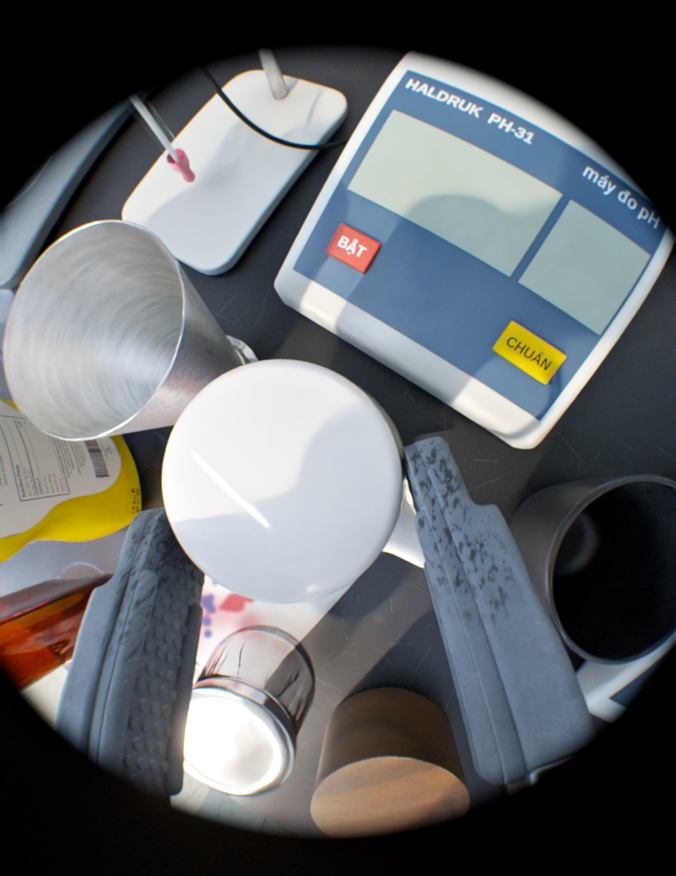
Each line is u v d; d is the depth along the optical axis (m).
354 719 0.195
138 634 0.072
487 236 0.167
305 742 0.225
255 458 0.085
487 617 0.054
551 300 0.166
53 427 0.128
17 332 0.132
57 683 1.243
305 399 0.086
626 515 0.174
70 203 0.263
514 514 0.214
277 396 0.086
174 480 0.090
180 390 0.133
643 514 0.161
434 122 0.160
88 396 0.162
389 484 0.084
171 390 0.126
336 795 0.160
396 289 0.186
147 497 0.243
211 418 0.088
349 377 0.229
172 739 0.071
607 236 0.150
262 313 0.237
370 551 0.084
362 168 0.176
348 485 0.083
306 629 0.226
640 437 0.205
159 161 0.237
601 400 0.209
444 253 0.175
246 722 0.149
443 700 0.215
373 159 0.173
